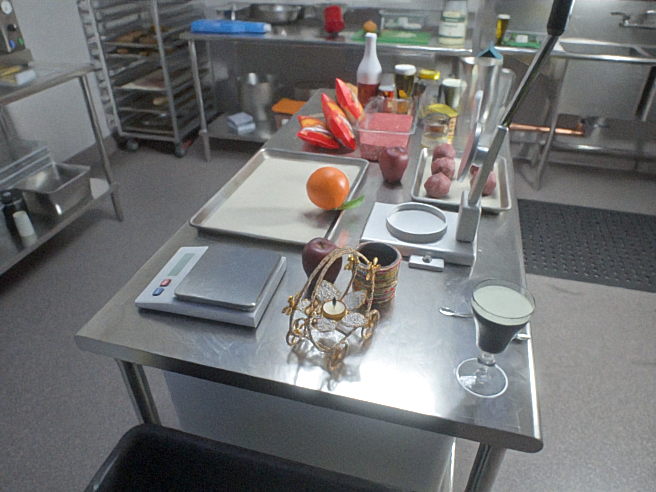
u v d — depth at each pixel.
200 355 0.762
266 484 0.800
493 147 0.881
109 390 1.826
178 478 0.871
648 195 3.164
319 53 3.643
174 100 3.452
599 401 1.784
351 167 1.347
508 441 0.657
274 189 1.231
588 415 1.733
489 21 3.156
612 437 1.656
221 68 3.920
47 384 1.847
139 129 3.541
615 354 1.982
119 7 3.578
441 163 1.242
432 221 1.038
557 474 1.545
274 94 3.558
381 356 0.762
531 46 2.753
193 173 3.422
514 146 3.628
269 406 1.065
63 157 3.284
